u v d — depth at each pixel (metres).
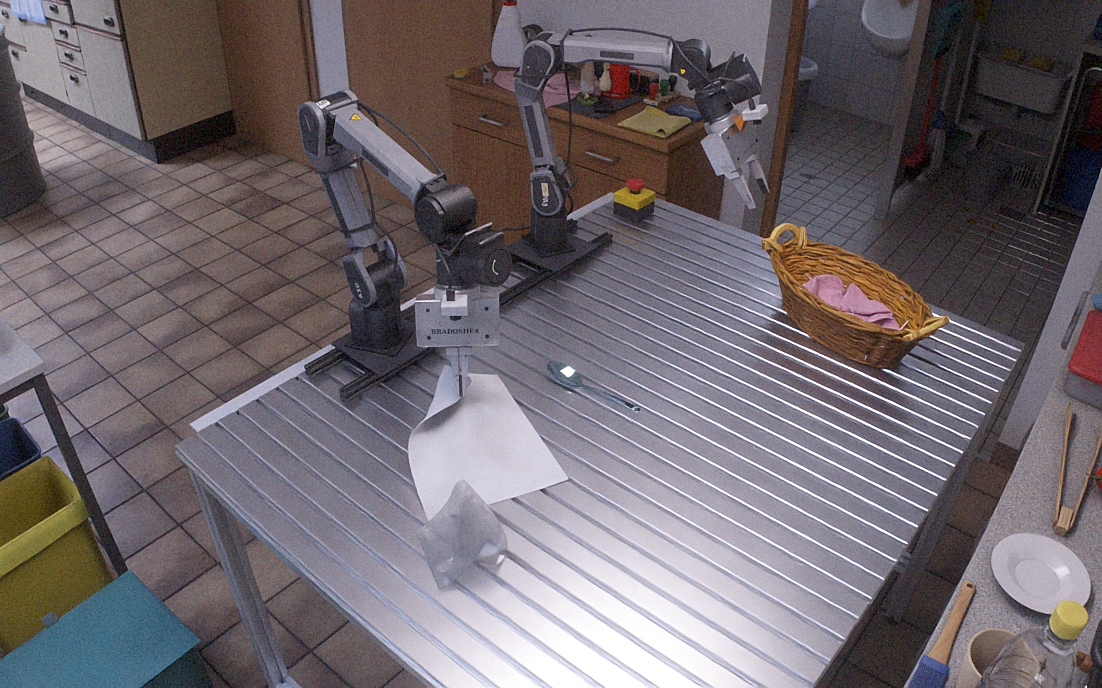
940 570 2.177
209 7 4.189
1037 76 3.846
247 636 2.011
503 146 2.796
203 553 2.223
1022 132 4.294
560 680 0.981
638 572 1.115
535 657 1.007
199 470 1.266
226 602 2.093
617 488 1.242
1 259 3.538
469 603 1.073
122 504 2.361
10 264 3.499
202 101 4.393
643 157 2.442
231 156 4.399
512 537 1.165
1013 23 4.093
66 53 4.404
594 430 1.346
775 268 1.571
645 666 0.996
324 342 3.024
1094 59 3.903
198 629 2.020
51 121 4.970
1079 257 2.070
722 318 1.603
